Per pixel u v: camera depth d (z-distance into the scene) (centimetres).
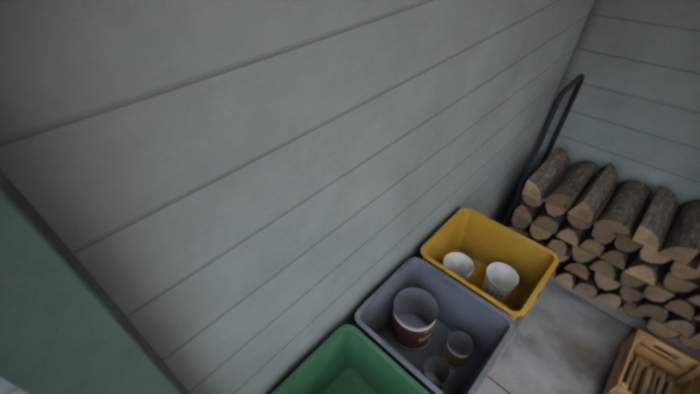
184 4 39.4
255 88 51.0
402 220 115.0
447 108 100.8
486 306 116.4
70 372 37.2
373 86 71.0
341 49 59.9
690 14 143.5
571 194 172.8
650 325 174.1
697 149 162.1
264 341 85.9
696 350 171.3
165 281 55.3
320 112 63.2
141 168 44.3
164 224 50.4
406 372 100.8
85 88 36.4
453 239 155.5
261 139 56.1
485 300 121.6
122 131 40.8
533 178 180.7
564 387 171.7
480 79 108.4
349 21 58.3
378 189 92.9
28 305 31.1
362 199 89.0
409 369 101.4
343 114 68.1
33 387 35.0
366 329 110.4
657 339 171.0
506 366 178.7
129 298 51.9
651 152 174.2
